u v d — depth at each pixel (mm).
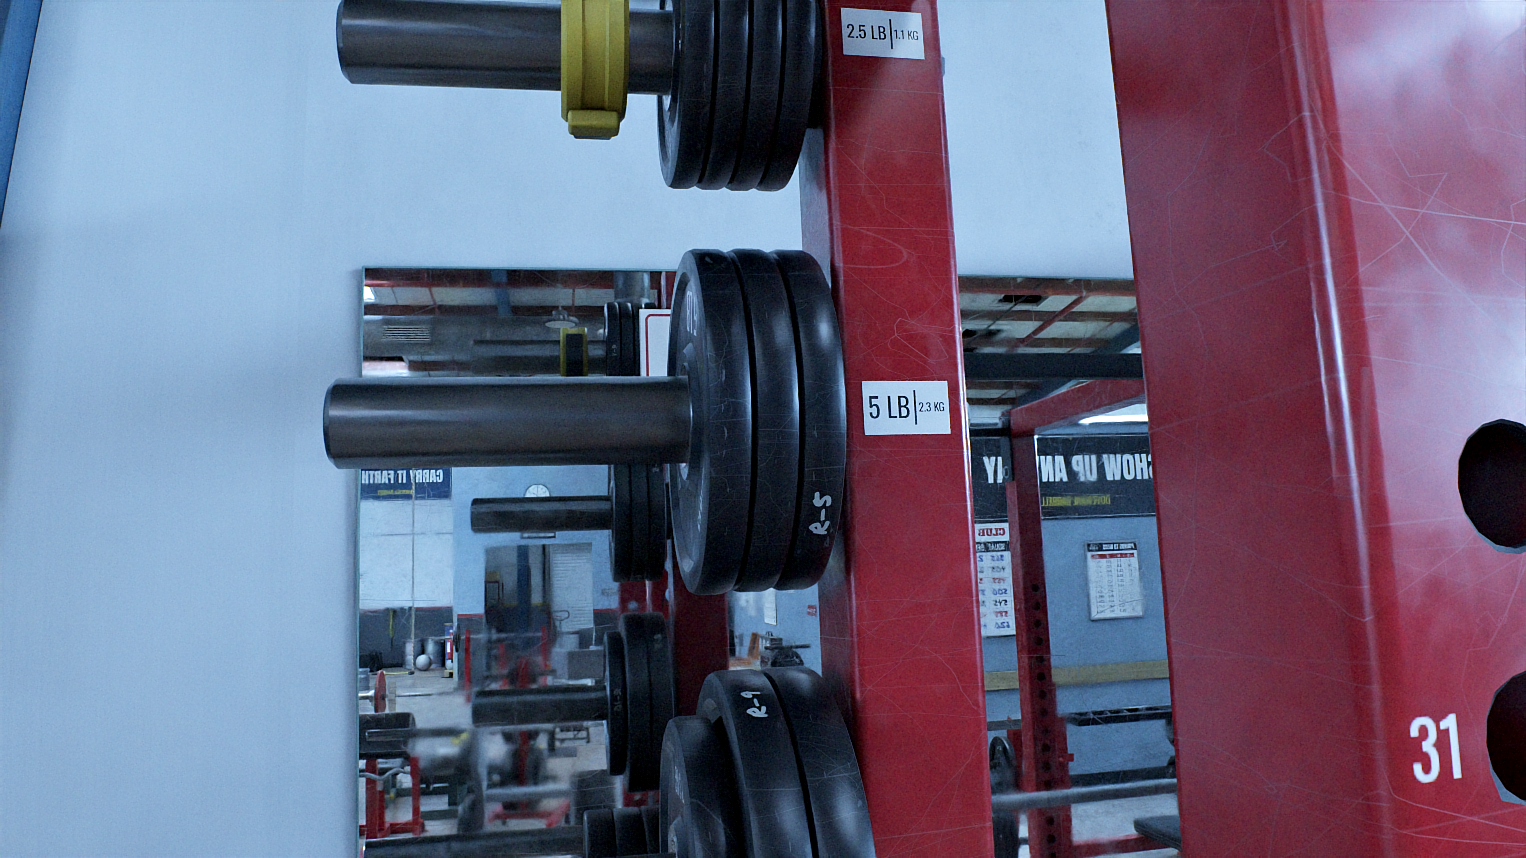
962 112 1161
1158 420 264
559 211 1060
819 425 502
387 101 1044
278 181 1012
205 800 919
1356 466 199
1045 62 1191
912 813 541
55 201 970
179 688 929
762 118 570
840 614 571
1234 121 231
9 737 896
